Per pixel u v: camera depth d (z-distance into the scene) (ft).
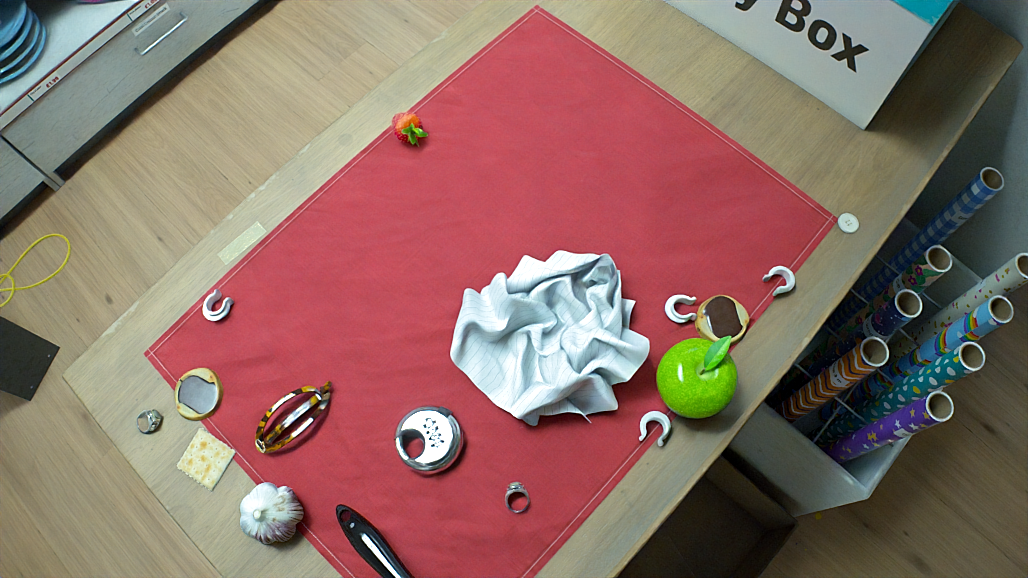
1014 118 3.316
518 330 2.393
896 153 2.716
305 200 2.666
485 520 2.268
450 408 2.392
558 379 2.198
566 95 2.808
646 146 2.723
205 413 2.368
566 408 2.294
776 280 2.531
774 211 2.625
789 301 2.508
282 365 2.449
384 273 2.559
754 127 2.756
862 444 3.563
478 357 2.377
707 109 2.785
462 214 2.634
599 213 2.628
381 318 2.502
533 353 2.431
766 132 2.748
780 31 2.664
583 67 2.855
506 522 2.265
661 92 2.810
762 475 4.659
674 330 2.473
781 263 2.553
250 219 2.648
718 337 2.437
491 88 2.825
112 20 5.398
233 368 2.447
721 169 2.687
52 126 5.590
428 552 2.235
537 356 2.439
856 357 3.031
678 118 2.767
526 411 2.247
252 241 2.616
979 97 2.815
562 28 2.927
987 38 2.930
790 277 2.484
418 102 2.807
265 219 2.646
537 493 2.295
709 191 2.655
